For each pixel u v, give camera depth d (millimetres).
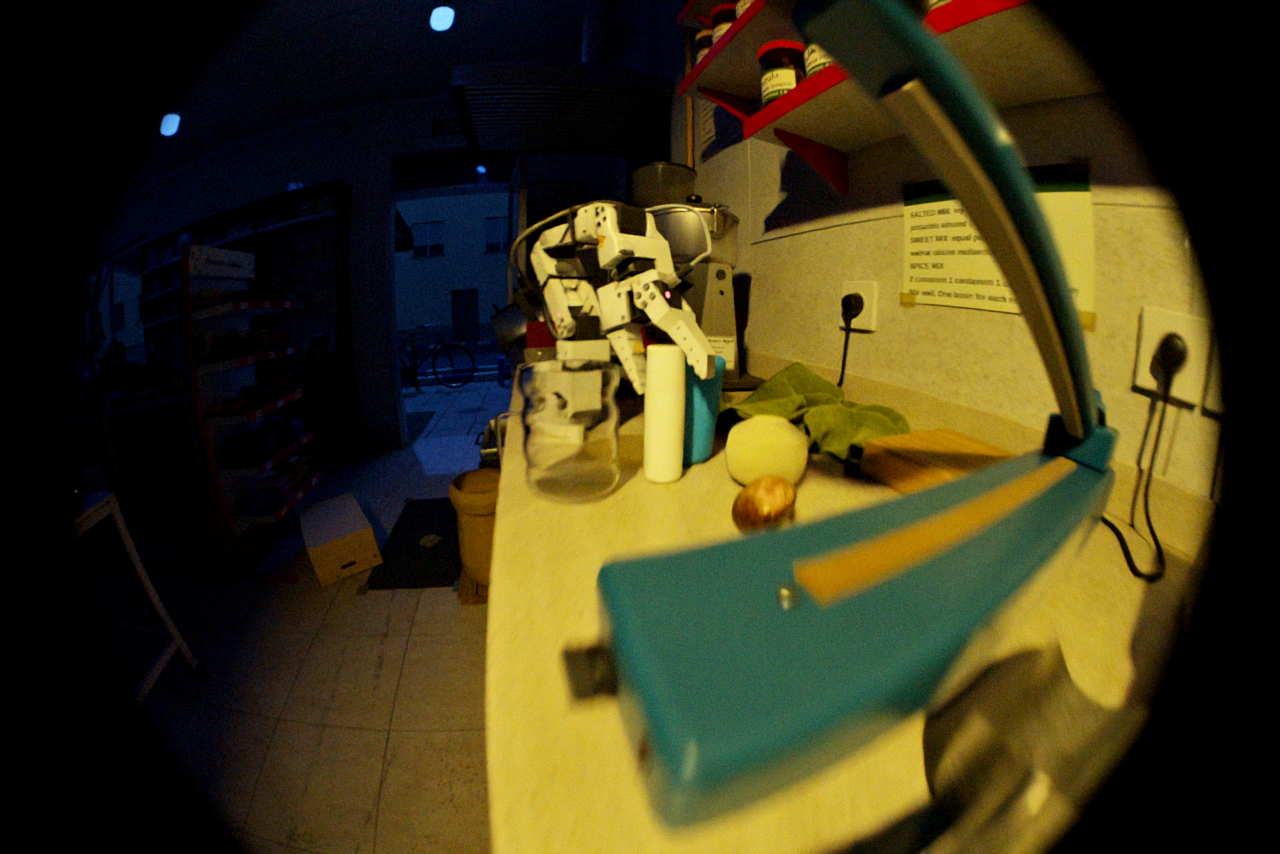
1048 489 159
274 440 1248
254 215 1934
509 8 1369
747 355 951
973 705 102
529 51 1869
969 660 94
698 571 122
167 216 1492
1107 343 211
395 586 1344
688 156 1072
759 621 98
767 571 121
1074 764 50
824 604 103
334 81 1559
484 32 1561
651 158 1470
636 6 1380
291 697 724
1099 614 115
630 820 84
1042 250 90
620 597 112
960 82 58
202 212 1685
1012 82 187
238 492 1168
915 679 76
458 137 2358
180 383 855
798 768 71
